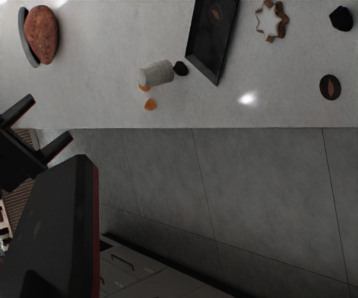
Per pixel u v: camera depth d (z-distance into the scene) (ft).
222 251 8.917
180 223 9.977
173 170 9.617
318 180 6.436
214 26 2.568
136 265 10.538
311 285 7.123
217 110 2.764
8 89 6.534
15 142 2.321
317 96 2.129
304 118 2.228
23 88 5.921
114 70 3.719
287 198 7.042
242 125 2.614
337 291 6.707
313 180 6.512
